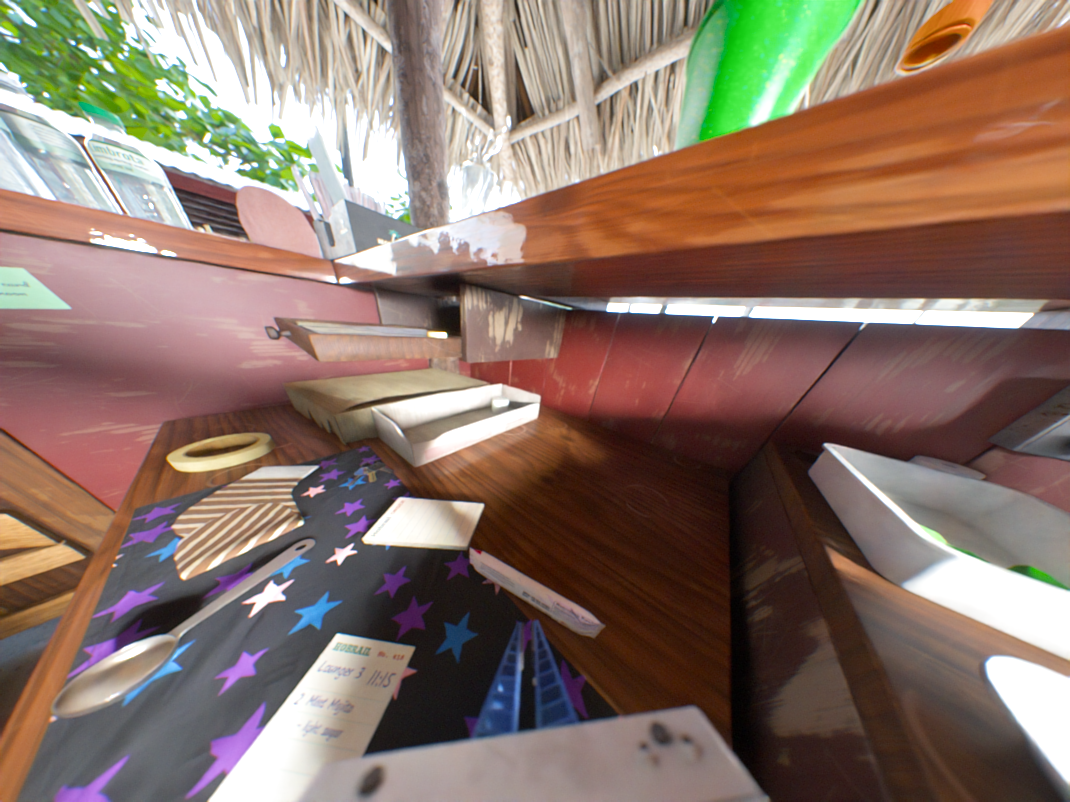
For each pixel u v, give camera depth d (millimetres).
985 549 216
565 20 794
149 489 307
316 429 496
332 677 166
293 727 145
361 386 576
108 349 408
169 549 238
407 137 561
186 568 216
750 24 116
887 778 104
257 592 210
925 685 122
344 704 156
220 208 2577
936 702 116
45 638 495
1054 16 558
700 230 129
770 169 107
